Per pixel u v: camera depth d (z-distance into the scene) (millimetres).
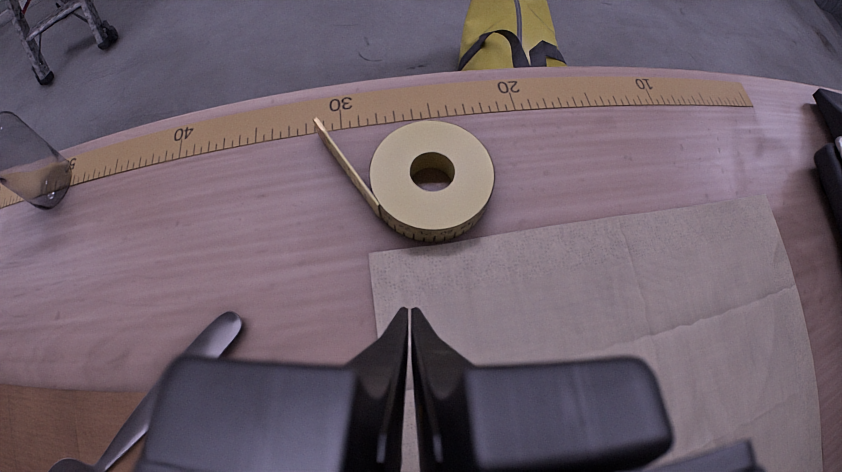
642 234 204
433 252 198
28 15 1640
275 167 213
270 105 227
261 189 208
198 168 212
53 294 181
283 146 217
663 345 182
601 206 211
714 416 169
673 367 178
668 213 210
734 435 165
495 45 1037
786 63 1587
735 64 1516
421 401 88
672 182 218
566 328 186
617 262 198
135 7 1541
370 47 1408
